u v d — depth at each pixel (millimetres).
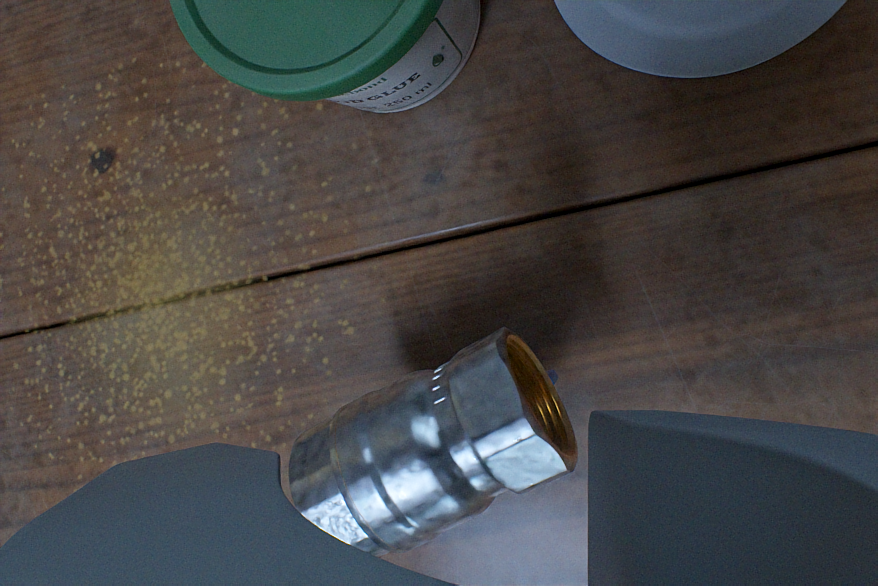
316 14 180
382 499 166
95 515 61
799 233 203
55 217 296
